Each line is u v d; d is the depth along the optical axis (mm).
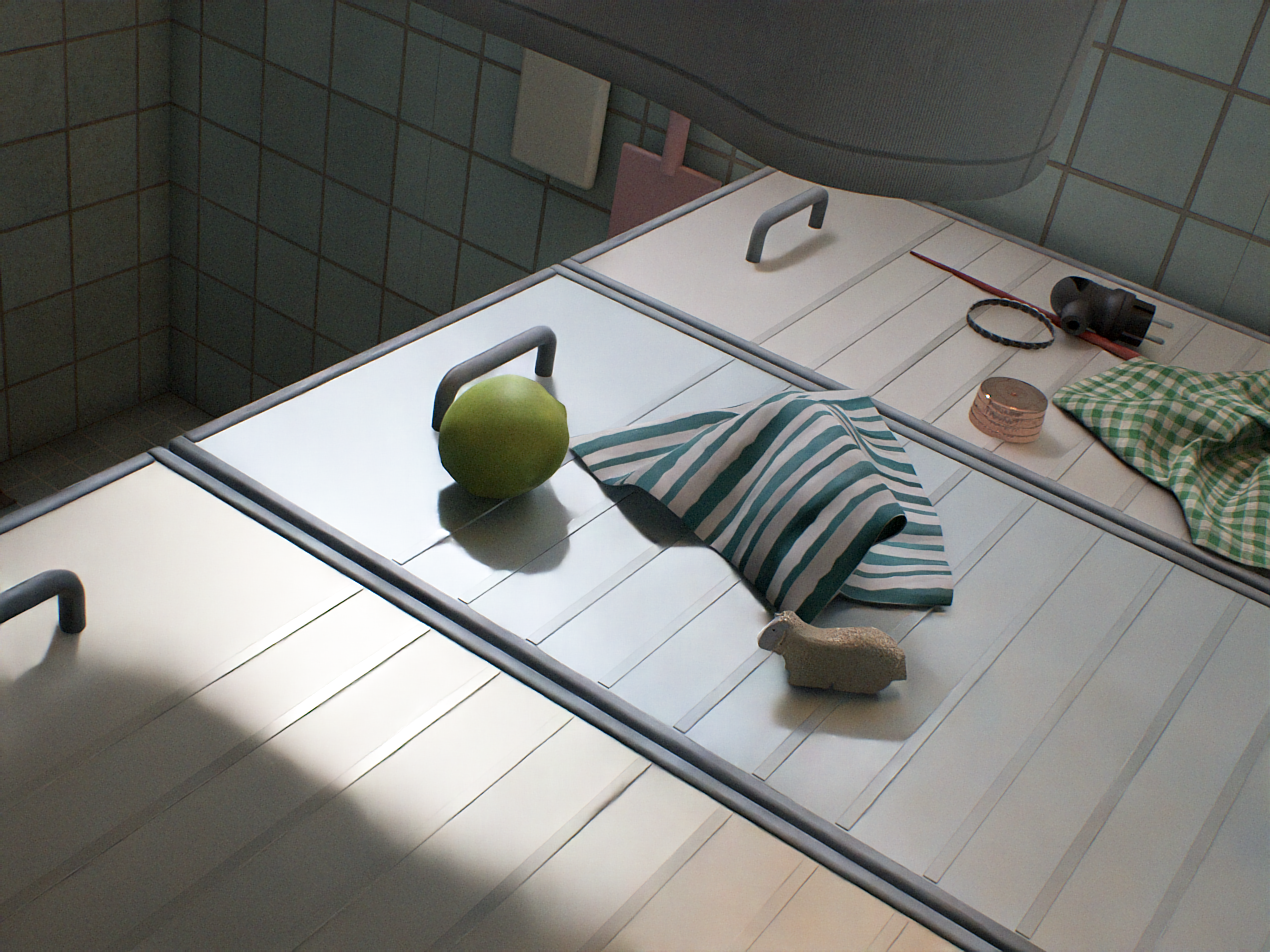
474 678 740
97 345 1943
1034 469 990
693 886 655
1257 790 764
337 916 613
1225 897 700
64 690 692
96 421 2000
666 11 629
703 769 717
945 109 585
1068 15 581
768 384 1027
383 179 1715
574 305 1077
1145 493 987
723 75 615
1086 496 967
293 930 603
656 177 1475
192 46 1809
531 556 827
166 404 2061
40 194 1768
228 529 807
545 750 709
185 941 592
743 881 662
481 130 1609
